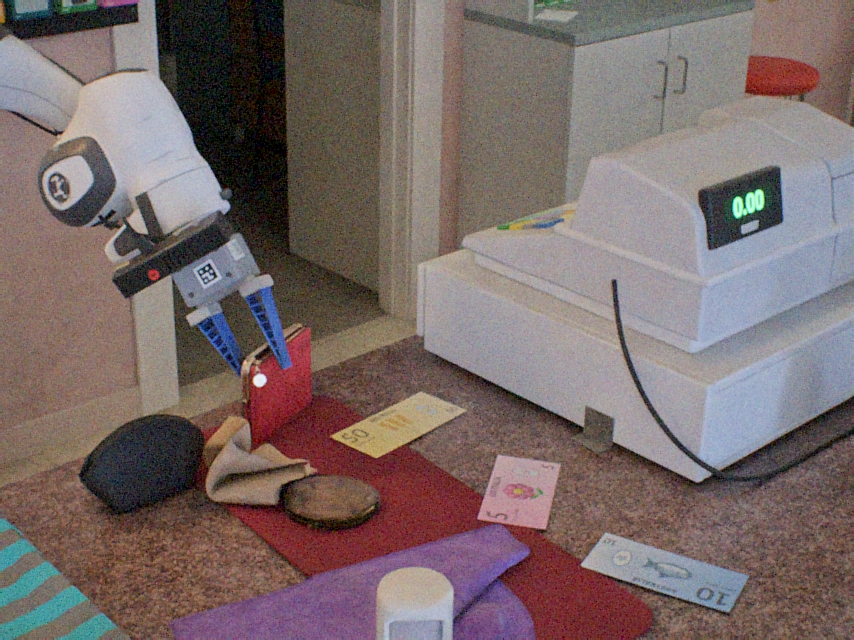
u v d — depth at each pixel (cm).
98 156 137.7
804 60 510.2
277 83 531.2
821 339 144.1
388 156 389.8
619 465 140.1
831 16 513.2
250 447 133.4
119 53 310.0
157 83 138.7
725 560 124.9
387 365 160.0
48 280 318.2
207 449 135.3
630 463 140.5
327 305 414.6
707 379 133.0
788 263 142.2
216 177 522.6
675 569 123.1
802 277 145.2
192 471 133.6
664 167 137.3
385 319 406.1
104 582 119.8
